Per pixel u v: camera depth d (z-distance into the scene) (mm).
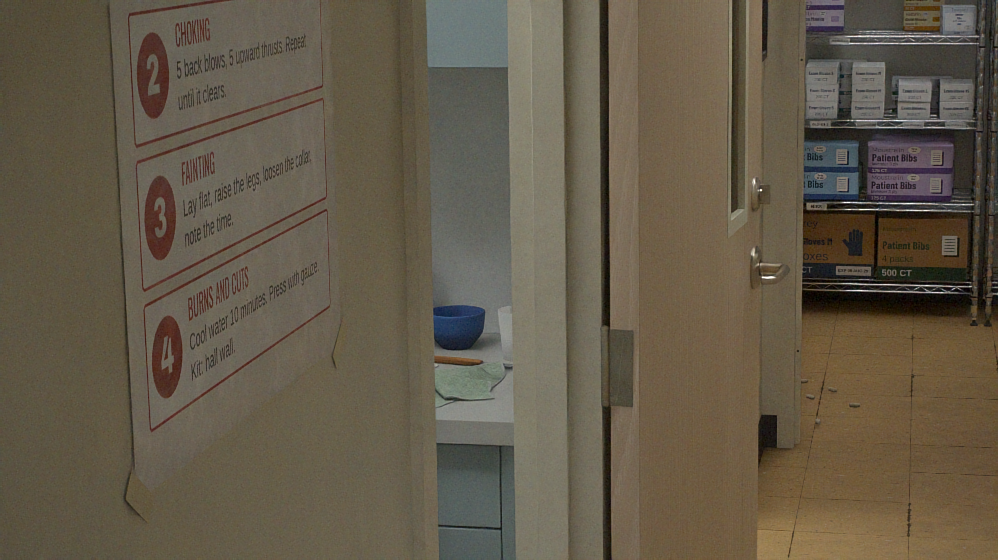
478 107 3531
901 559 5085
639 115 2779
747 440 3732
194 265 1261
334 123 1559
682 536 3188
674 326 3062
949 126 7664
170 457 1227
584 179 2814
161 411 1210
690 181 3132
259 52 1374
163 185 1206
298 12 1458
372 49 1663
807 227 7986
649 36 2818
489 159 3546
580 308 2851
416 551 1840
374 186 1679
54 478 1063
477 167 3553
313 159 1503
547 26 2767
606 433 2920
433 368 1852
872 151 7786
